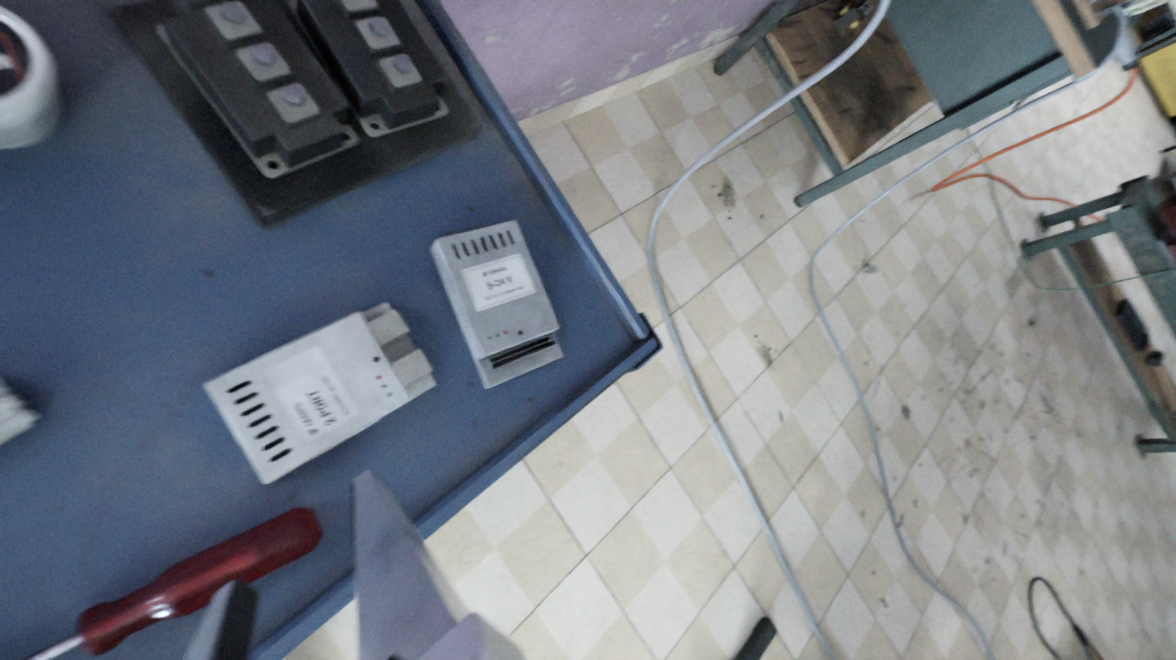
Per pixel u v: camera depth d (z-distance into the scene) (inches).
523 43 36.21
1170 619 93.46
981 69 52.57
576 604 45.02
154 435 10.84
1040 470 85.24
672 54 59.62
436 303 14.25
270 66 12.10
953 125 55.09
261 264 12.51
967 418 79.15
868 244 78.11
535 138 54.77
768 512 57.13
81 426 10.35
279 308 12.46
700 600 50.67
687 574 50.69
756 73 75.44
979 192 99.10
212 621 6.47
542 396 15.02
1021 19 48.78
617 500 49.15
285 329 12.41
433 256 14.38
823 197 75.73
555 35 37.98
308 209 13.12
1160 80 170.20
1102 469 95.21
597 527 47.59
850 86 70.74
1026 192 109.08
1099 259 103.49
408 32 14.25
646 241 58.37
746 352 61.35
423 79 14.11
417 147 14.57
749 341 62.00
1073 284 108.89
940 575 67.72
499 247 14.61
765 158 71.70
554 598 44.28
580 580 45.68
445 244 13.90
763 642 51.43
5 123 10.05
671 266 59.19
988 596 71.23
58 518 9.90
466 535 42.25
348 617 37.28
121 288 11.17
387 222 14.16
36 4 11.68
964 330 84.79
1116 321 99.94
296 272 12.82
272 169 12.60
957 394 79.46
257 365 11.26
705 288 60.78
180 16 11.68
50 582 9.65
